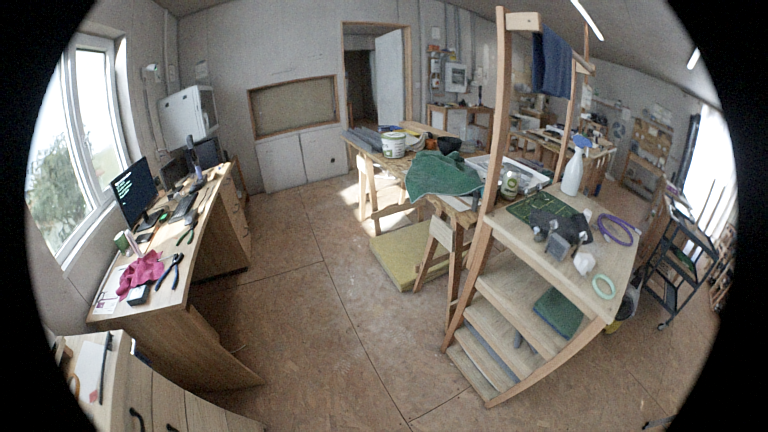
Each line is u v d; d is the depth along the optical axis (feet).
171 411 0.700
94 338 0.432
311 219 7.034
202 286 4.532
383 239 5.607
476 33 8.733
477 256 2.142
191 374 1.992
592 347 2.630
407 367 3.223
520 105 13.127
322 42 6.889
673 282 2.193
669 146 4.874
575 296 1.159
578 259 1.233
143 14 1.548
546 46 0.977
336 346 3.592
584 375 2.223
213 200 3.253
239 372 2.390
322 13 6.174
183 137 4.580
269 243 6.067
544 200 2.083
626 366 1.835
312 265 5.353
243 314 4.019
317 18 6.227
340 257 5.583
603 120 5.811
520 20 0.926
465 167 3.332
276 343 3.545
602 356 2.351
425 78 9.153
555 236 1.376
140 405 0.438
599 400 1.624
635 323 2.510
